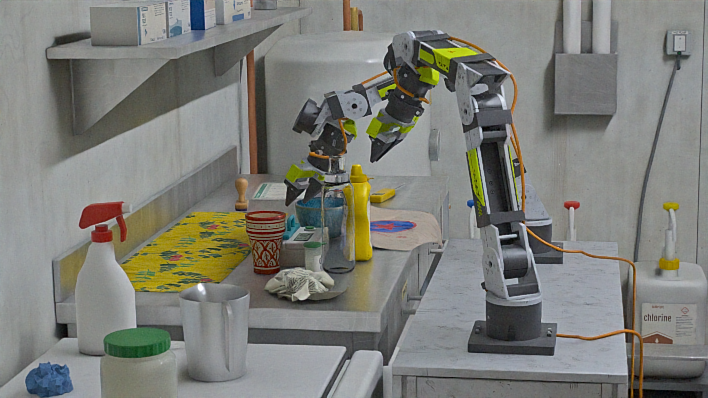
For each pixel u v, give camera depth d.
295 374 2.240
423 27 4.668
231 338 2.150
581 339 2.340
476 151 2.326
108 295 2.330
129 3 2.559
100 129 2.744
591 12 4.571
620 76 4.596
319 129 2.849
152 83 3.081
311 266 2.626
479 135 2.316
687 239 4.664
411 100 2.566
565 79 4.535
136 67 2.556
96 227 2.332
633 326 2.912
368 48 3.859
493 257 2.300
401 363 2.226
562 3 4.580
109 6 2.463
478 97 2.334
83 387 2.193
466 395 2.206
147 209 3.011
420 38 2.501
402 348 2.306
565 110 4.555
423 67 2.539
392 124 2.579
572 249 2.996
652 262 4.611
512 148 4.699
